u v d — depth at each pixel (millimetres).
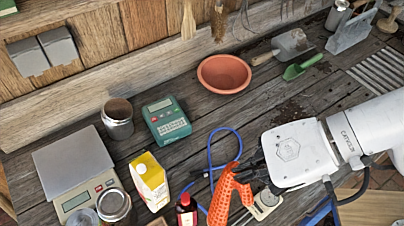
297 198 796
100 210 641
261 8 1097
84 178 776
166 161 861
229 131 931
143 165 629
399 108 378
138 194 796
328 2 1355
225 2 1010
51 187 758
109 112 823
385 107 389
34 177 822
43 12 482
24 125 831
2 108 759
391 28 1256
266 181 472
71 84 831
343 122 413
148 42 931
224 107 992
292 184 441
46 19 488
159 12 876
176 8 904
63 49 714
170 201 786
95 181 787
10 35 472
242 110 985
